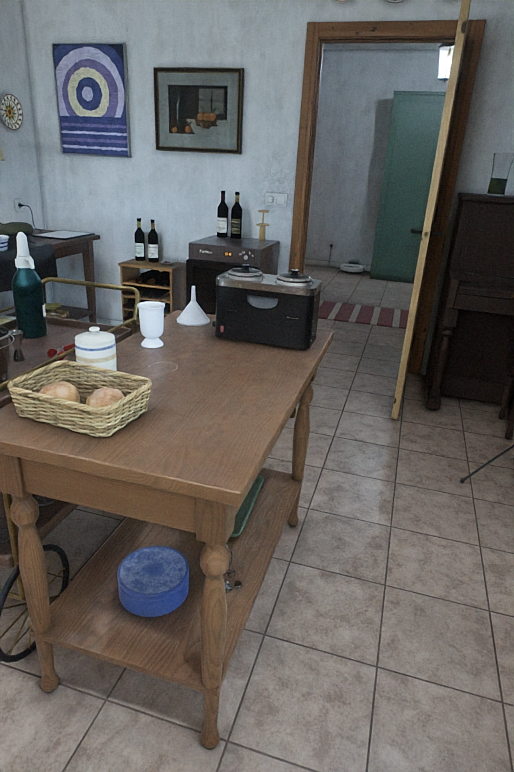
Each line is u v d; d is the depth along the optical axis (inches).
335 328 184.81
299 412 74.75
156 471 37.81
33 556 47.93
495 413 125.66
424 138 239.90
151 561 57.48
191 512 40.27
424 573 74.46
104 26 137.86
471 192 127.44
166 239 154.53
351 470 98.78
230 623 53.99
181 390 51.21
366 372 146.55
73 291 170.30
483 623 66.70
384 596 70.07
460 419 121.62
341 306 213.60
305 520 84.19
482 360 127.35
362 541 80.16
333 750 51.26
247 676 58.16
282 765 49.75
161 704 54.69
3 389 55.26
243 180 141.98
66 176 156.39
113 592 57.02
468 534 83.00
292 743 51.68
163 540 65.16
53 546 59.86
